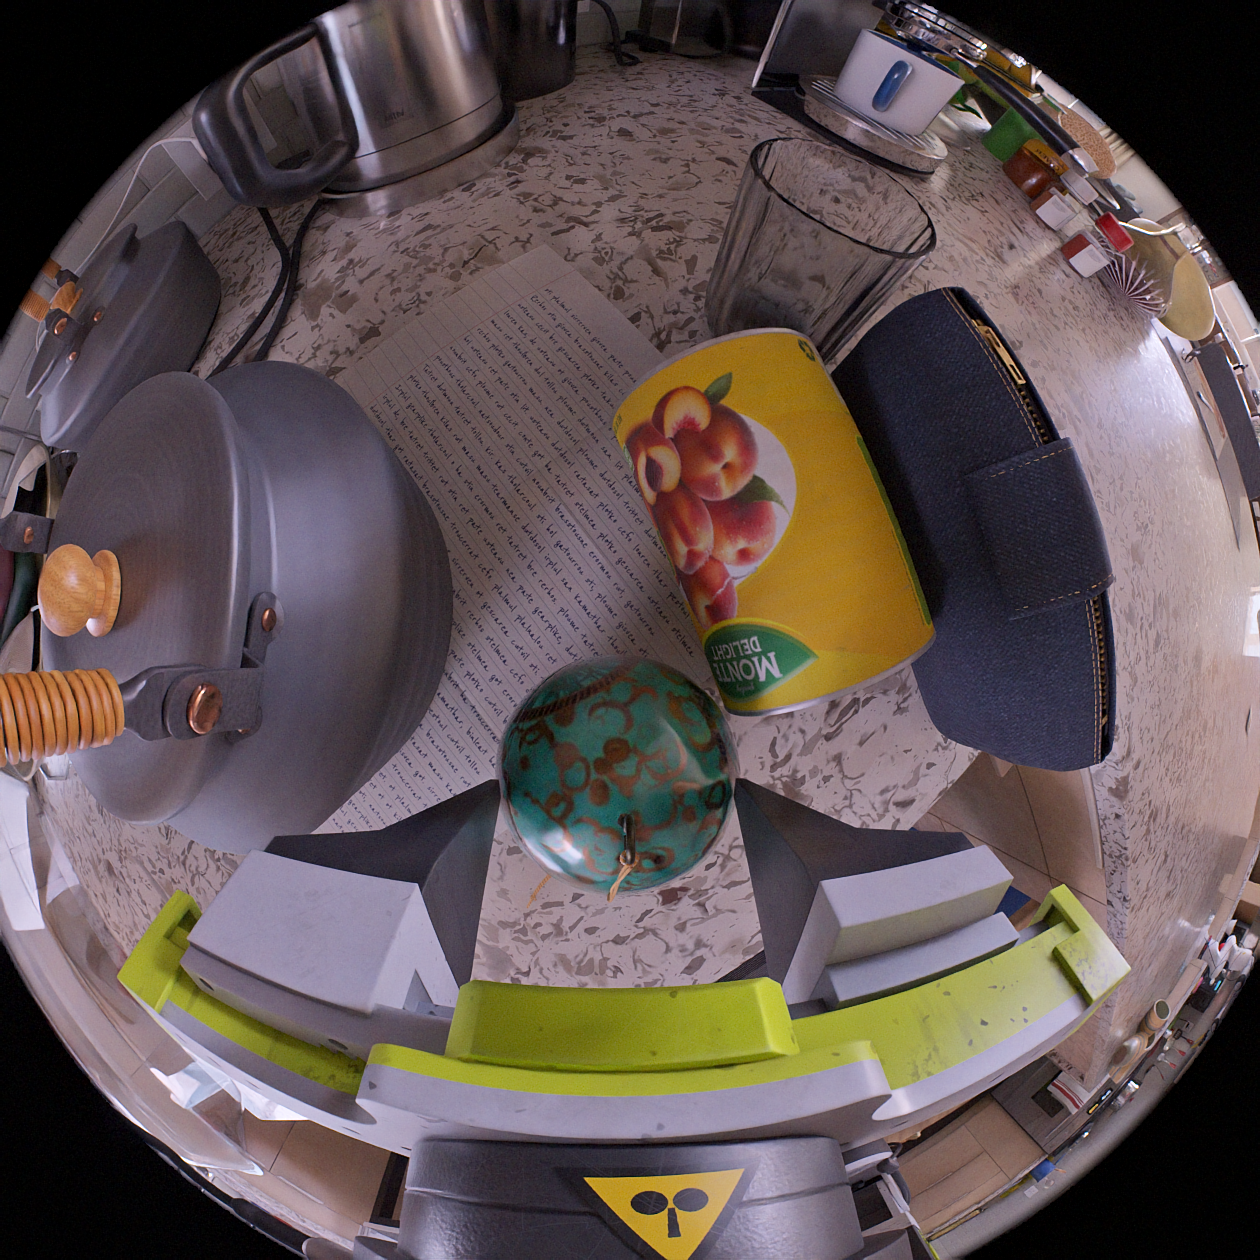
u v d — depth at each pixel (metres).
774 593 0.125
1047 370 0.211
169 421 0.067
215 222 0.159
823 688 0.125
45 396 0.070
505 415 0.187
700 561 0.137
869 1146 0.197
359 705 0.107
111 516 0.067
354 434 0.107
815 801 0.199
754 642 0.132
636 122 0.188
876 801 0.202
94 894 0.162
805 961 0.072
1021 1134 0.748
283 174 0.094
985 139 0.202
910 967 0.060
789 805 0.110
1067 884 0.380
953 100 0.194
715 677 0.157
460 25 0.055
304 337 0.178
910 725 0.202
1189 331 0.167
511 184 0.184
